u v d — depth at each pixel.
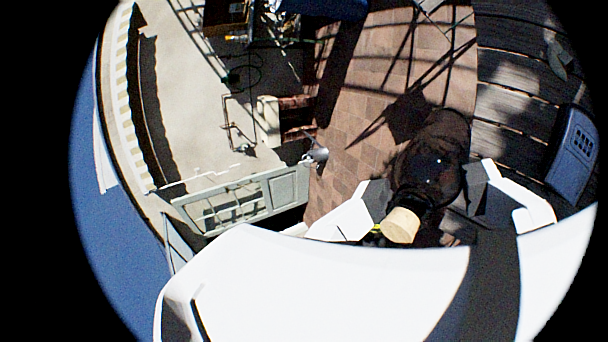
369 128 1.366
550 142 0.085
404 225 0.053
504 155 0.166
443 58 0.701
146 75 0.806
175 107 1.225
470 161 0.221
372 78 1.182
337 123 1.710
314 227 0.067
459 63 0.636
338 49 1.373
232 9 0.958
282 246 0.051
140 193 1.137
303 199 2.903
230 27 1.026
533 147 0.118
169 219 1.526
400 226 0.053
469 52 0.560
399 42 0.886
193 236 1.893
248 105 1.804
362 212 0.074
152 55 0.754
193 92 1.308
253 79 1.696
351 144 1.615
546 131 0.093
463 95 0.686
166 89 1.065
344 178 1.866
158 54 0.807
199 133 1.543
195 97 1.348
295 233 3.420
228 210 2.013
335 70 1.503
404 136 1.106
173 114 1.238
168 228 1.394
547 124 0.089
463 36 0.544
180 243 1.549
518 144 0.141
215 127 1.651
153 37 0.648
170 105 1.173
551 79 0.061
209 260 0.057
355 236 0.073
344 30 1.228
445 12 0.548
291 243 0.051
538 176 0.114
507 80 0.131
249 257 0.051
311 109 2.080
